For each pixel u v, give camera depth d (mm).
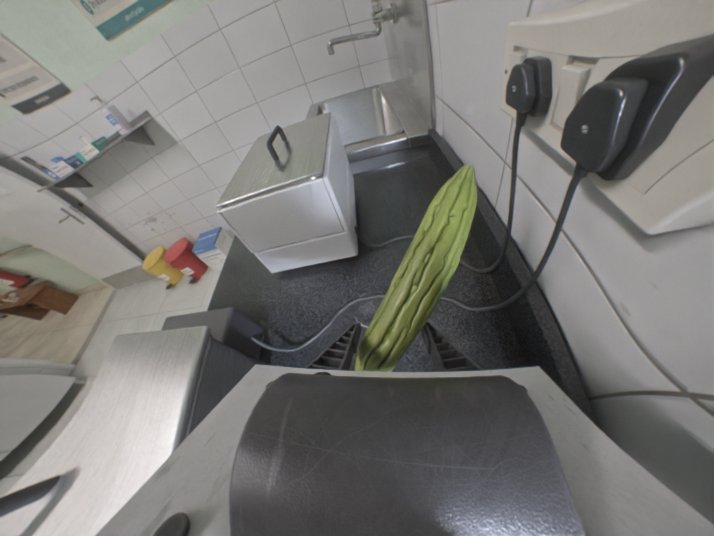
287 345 375
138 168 1350
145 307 1956
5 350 2349
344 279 425
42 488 155
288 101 1151
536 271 213
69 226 1494
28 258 2003
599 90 88
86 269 1975
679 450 122
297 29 876
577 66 112
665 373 119
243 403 68
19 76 911
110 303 2230
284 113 1201
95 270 1997
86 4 749
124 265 1957
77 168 1073
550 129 156
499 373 74
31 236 1553
